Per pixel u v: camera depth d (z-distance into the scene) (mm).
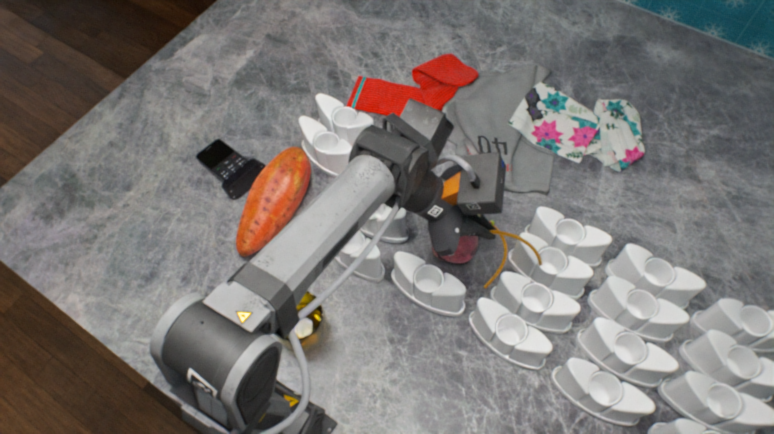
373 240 578
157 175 1026
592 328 786
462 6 1209
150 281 924
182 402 472
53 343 1752
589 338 807
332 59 1149
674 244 920
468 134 1004
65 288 924
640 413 724
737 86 1074
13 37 2424
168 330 427
